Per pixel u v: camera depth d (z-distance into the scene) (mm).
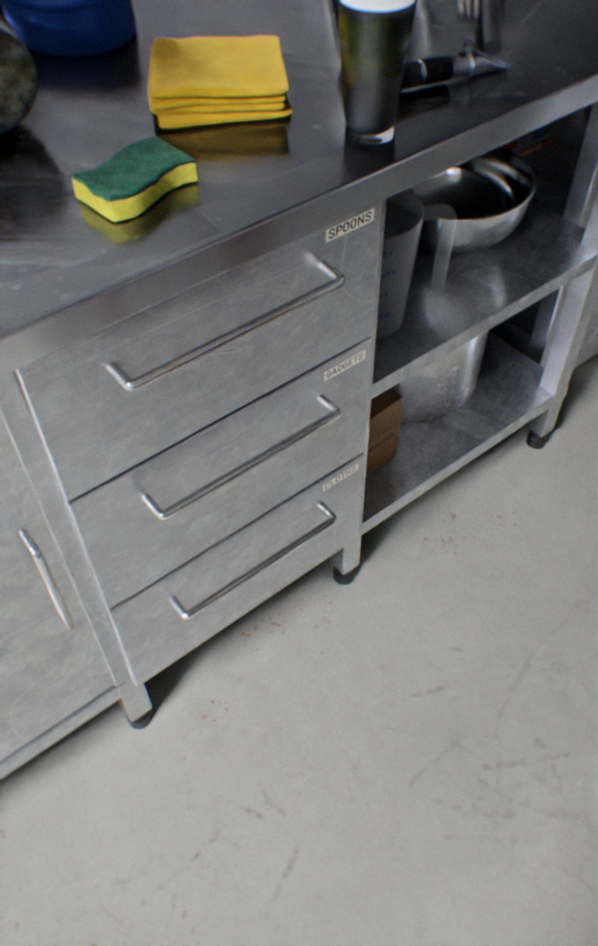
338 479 1232
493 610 1508
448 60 953
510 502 1672
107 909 1186
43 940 1161
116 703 1392
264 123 915
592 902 1190
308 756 1332
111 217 783
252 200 812
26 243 766
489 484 1703
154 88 876
